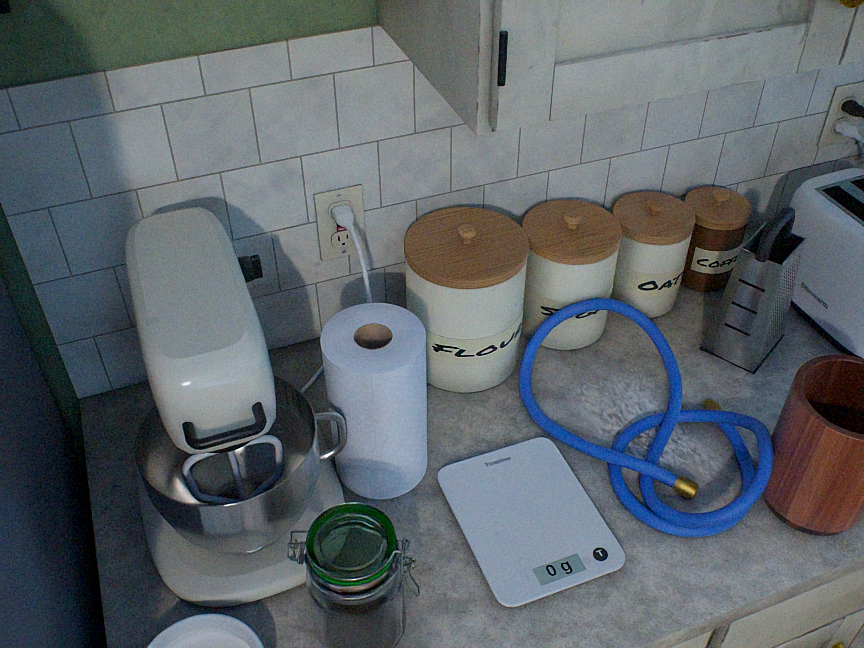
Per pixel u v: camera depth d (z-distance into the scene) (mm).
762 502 1099
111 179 1058
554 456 1139
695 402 1233
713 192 1350
